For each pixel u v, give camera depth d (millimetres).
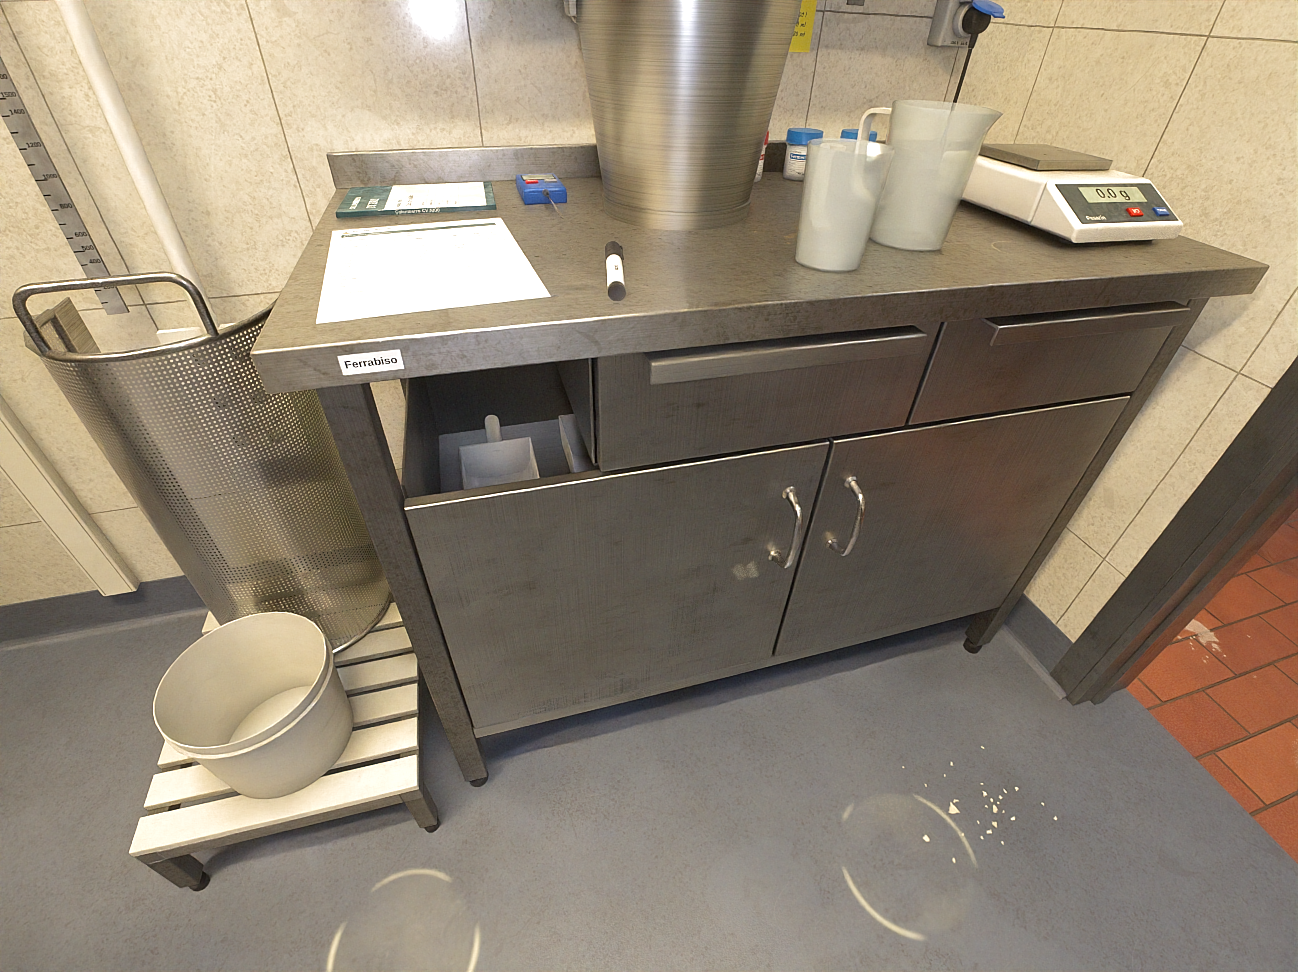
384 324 507
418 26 818
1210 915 912
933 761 1114
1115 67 931
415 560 683
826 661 1287
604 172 762
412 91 864
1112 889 944
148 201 813
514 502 670
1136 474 1016
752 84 653
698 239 722
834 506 836
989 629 1245
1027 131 1104
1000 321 677
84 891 900
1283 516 915
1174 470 954
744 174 736
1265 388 815
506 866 958
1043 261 701
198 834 815
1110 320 709
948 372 734
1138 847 994
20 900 884
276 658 952
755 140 713
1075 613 1176
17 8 688
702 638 951
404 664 1047
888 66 1026
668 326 553
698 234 738
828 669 1271
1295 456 794
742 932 895
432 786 1056
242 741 739
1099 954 873
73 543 1123
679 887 942
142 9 725
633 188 732
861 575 968
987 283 631
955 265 675
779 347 604
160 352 661
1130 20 896
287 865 946
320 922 887
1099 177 792
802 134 960
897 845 997
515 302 551
